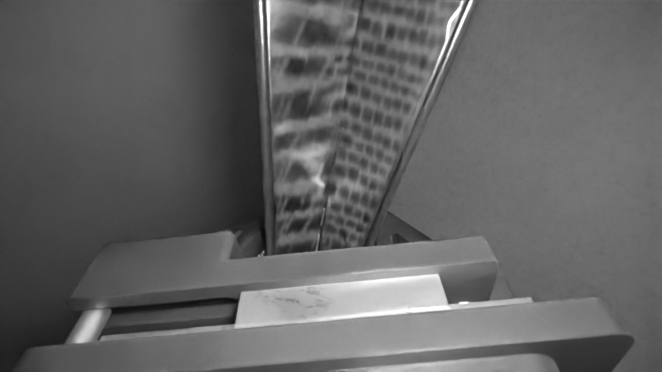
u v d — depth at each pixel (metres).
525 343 0.056
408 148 0.090
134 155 0.533
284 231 0.103
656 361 0.349
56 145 0.461
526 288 0.433
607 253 0.367
